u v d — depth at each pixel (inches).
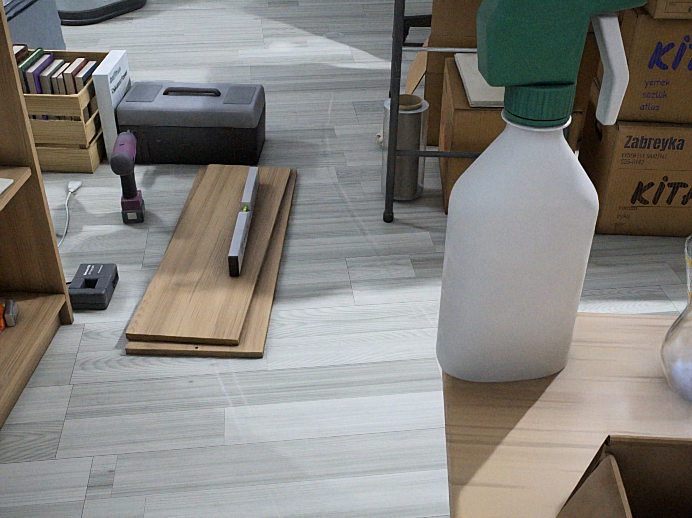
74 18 133.14
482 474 16.18
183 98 89.42
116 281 71.05
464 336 17.83
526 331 17.70
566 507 11.00
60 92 92.38
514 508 15.47
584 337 19.84
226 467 53.82
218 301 67.35
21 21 105.27
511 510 15.43
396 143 76.46
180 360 62.93
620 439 10.44
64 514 50.56
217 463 54.11
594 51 90.49
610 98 15.49
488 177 15.96
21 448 55.19
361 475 53.27
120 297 69.89
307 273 73.05
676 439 10.42
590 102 82.71
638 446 10.48
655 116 72.36
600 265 74.28
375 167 90.80
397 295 70.25
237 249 70.35
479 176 16.14
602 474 10.39
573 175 15.94
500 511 15.41
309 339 65.14
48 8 113.59
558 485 15.95
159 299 67.56
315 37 129.12
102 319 67.27
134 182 78.53
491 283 16.90
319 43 126.65
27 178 58.12
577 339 19.78
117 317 67.51
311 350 63.99
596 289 71.09
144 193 85.56
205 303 67.11
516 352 18.01
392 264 74.32
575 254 16.78
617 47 14.89
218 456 54.63
